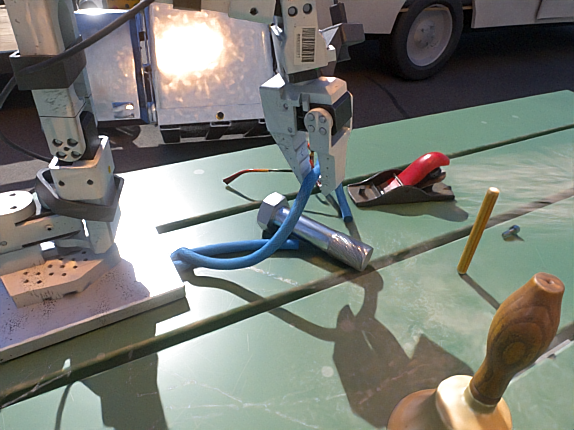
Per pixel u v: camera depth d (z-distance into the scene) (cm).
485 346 33.9
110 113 205.8
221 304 36.2
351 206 49.8
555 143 68.3
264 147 61.4
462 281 40.1
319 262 41.3
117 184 36.6
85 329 32.5
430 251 43.6
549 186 56.3
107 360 31.5
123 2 254.0
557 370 32.3
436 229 46.8
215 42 173.4
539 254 44.1
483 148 66.3
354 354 32.6
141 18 209.6
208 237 43.6
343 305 36.8
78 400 28.4
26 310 32.5
